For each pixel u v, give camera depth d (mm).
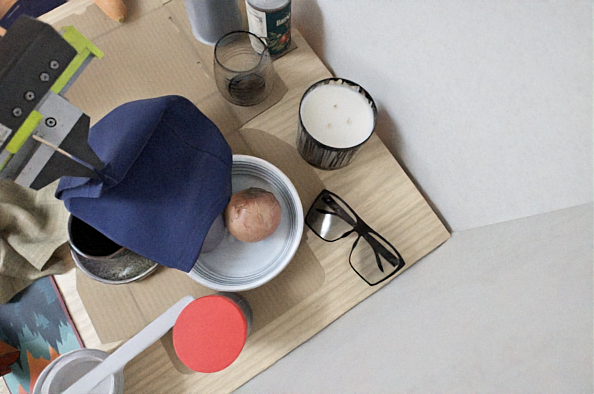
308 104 399
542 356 135
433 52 319
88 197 368
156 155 385
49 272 399
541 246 238
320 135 389
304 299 416
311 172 456
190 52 498
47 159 247
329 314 413
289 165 458
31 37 164
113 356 329
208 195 365
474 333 187
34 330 389
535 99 251
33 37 164
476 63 282
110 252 393
